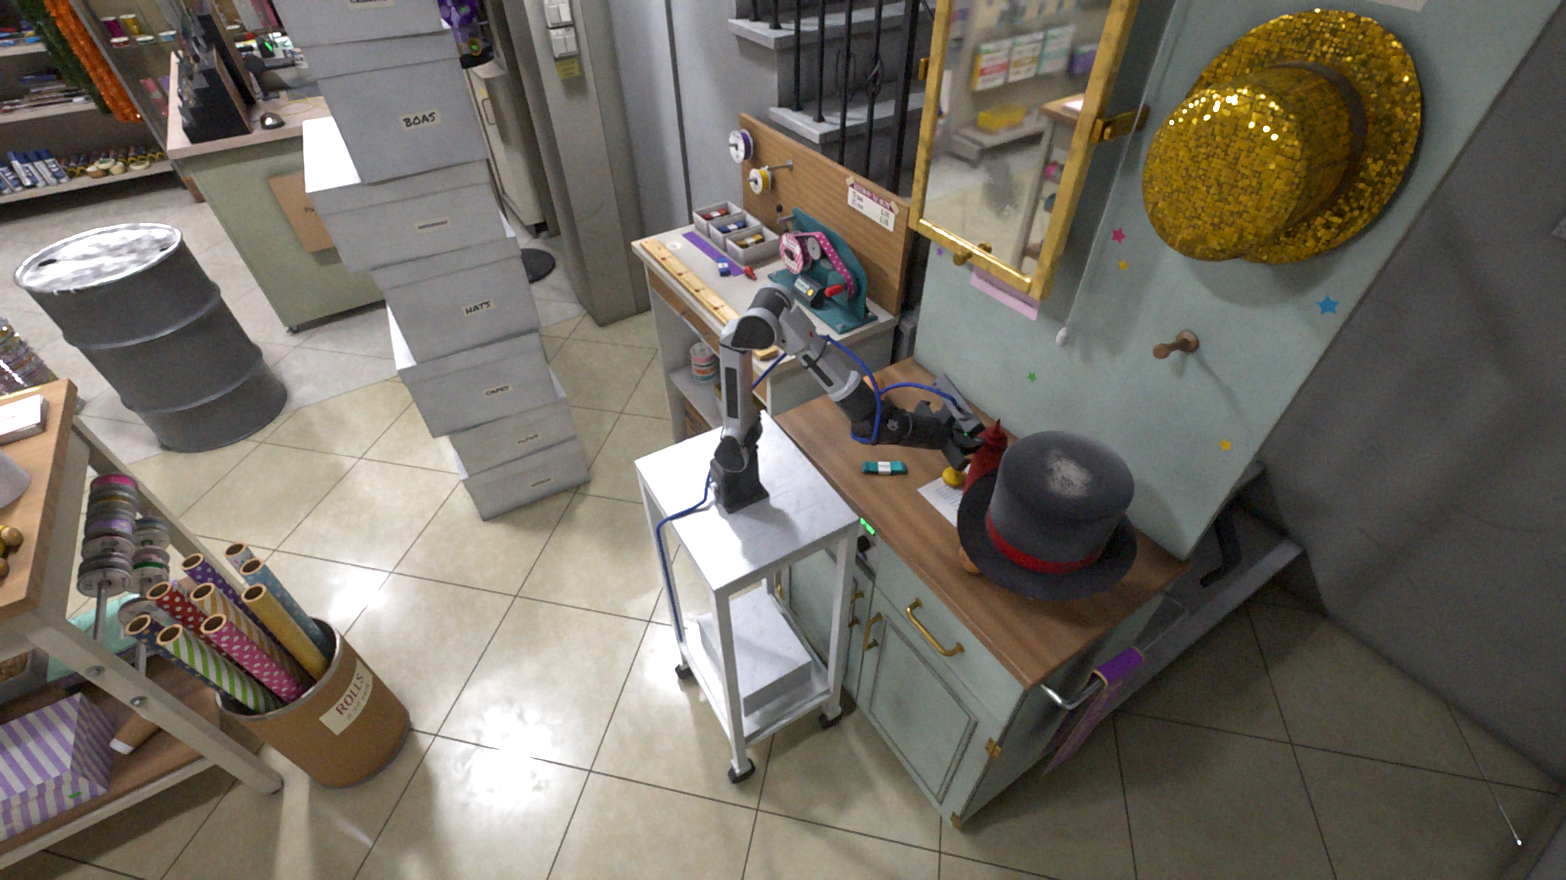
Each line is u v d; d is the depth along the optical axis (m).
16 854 1.427
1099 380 1.197
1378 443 1.758
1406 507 1.760
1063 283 1.183
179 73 3.013
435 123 1.580
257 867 1.610
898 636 1.395
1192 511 1.139
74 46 3.791
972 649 1.167
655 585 2.171
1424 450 1.678
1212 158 0.768
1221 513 1.199
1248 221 0.764
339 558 2.267
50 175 4.111
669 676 1.946
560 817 1.680
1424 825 1.639
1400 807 1.669
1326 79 0.732
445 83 1.544
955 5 1.046
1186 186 0.805
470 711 1.879
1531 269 1.399
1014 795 1.702
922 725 1.466
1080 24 0.894
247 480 2.536
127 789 1.497
